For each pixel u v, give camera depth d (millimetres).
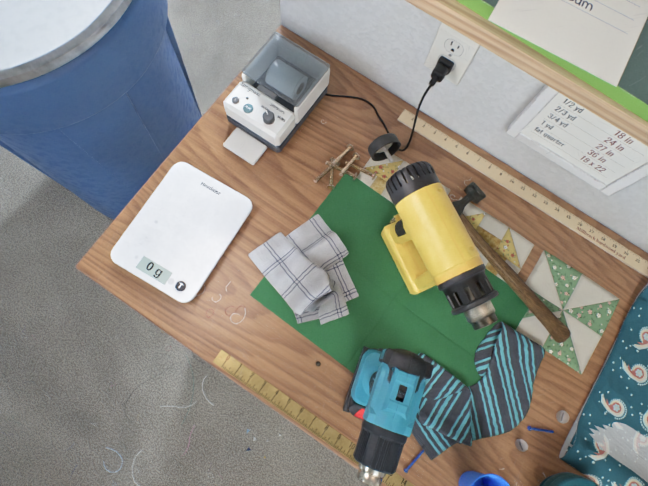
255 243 830
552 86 430
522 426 779
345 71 931
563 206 885
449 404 771
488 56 707
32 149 1098
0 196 1737
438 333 809
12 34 823
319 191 863
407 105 920
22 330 1621
